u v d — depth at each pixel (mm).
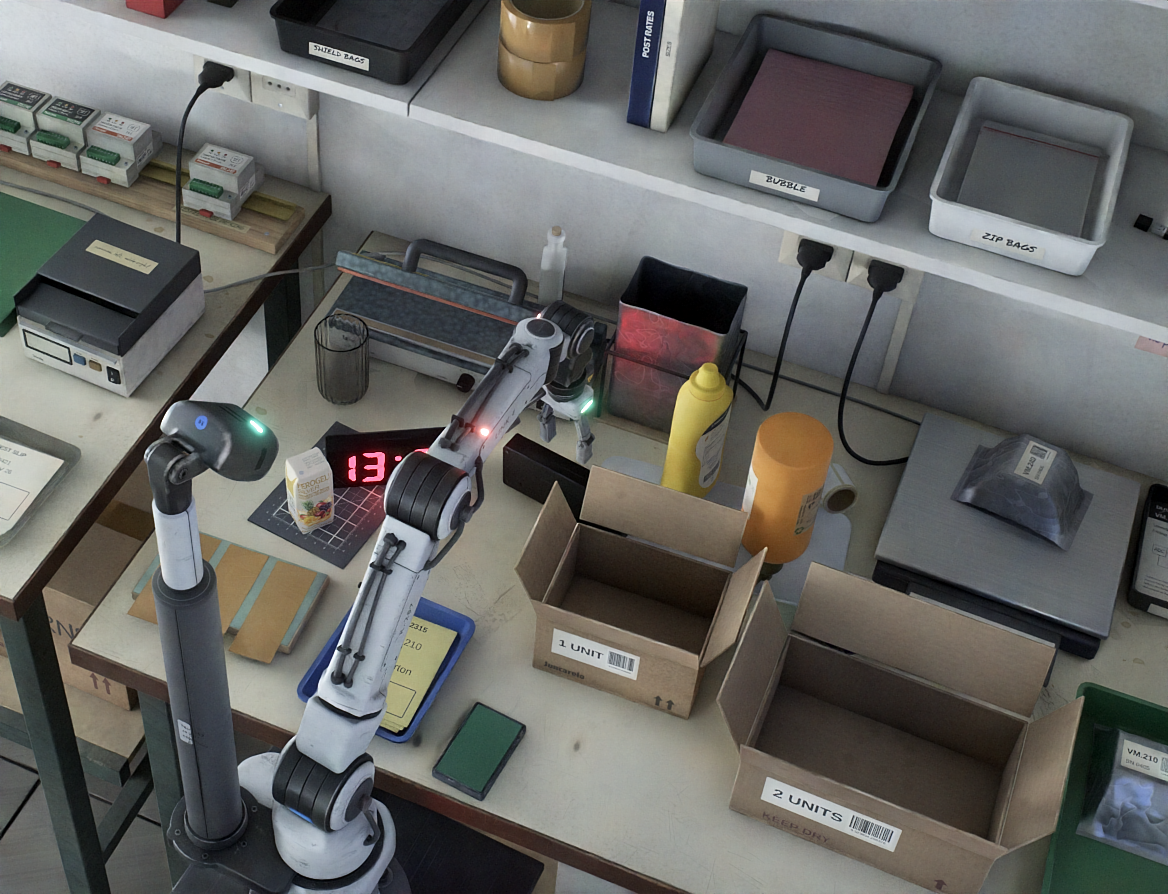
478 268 2058
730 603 1771
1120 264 1659
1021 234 1630
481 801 1720
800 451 1765
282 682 1810
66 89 2407
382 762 1746
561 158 1756
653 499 1832
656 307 2080
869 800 1569
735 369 2179
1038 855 1706
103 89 2377
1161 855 1706
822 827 1679
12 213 2229
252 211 2267
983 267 1646
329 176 2311
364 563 1928
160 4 1867
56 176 2305
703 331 1952
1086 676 1864
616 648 1761
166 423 1328
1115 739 1740
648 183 1732
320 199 2319
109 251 2064
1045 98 1769
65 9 1900
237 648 1819
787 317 2151
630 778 1747
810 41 1846
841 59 1844
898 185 1731
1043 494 1911
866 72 1842
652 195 2111
